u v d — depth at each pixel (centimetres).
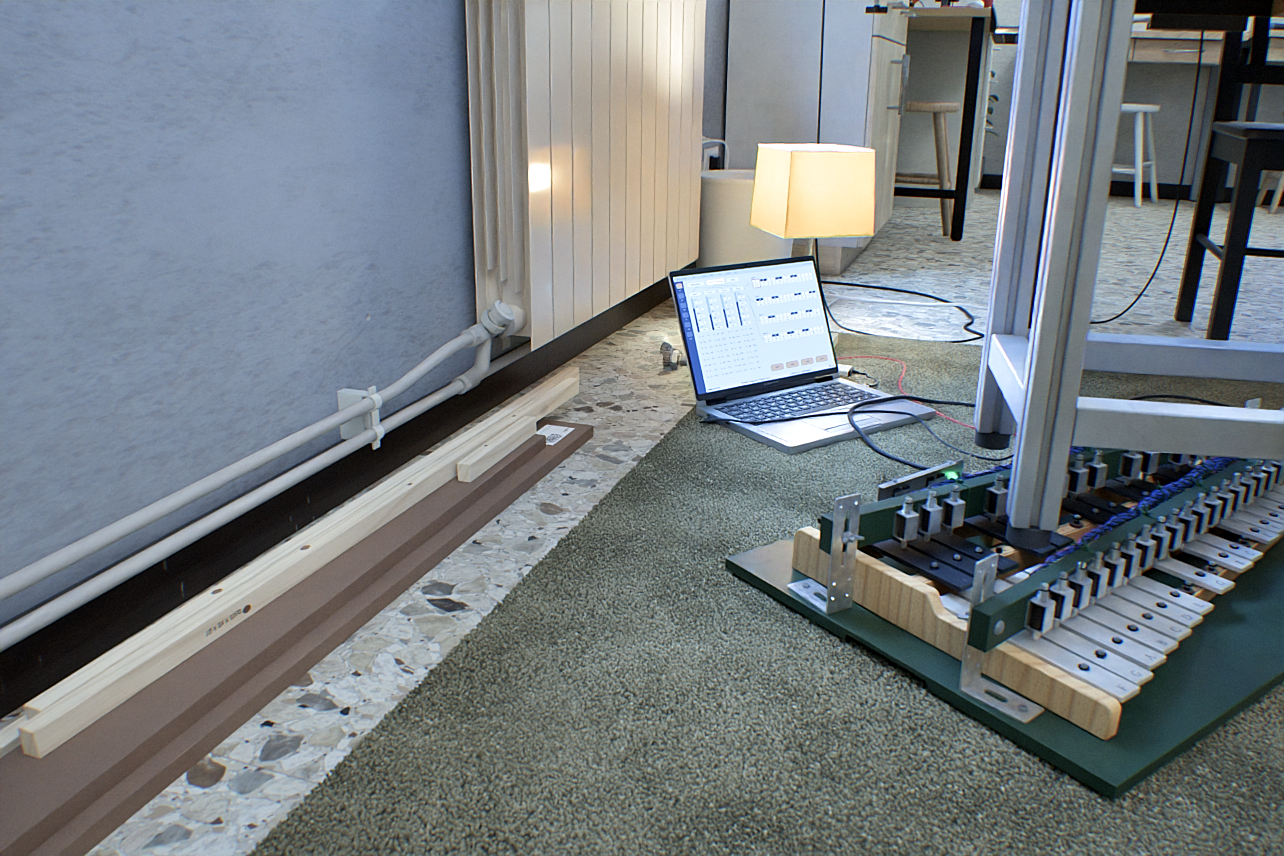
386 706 87.1
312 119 115.4
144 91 92.0
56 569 83.0
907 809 73.2
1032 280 110.5
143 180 93.3
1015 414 95.6
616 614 99.8
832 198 183.2
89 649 92.3
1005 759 79.1
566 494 132.0
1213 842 70.0
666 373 186.2
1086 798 74.7
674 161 203.5
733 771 77.6
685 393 174.6
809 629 97.8
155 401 98.2
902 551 99.1
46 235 84.1
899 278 278.2
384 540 110.0
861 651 94.1
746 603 102.9
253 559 113.2
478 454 128.5
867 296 254.4
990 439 117.1
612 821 72.3
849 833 71.0
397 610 102.9
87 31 85.2
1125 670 82.1
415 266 140.3
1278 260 321.3
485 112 142.7
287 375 117.0
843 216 184.7
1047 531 92.1
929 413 158.5
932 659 89.8
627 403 168.9
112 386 92.9
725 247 233.2
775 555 109.3
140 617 97.9
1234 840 70.0
